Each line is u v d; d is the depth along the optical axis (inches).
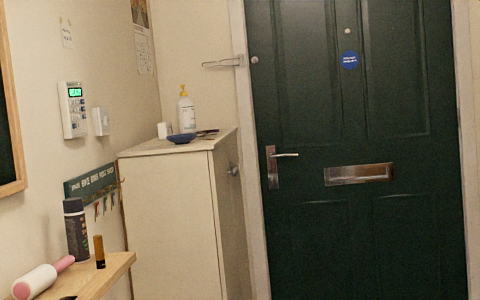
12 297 48.83
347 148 106.29
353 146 106.15
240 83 106.21
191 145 78.77
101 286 49.44
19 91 54.51
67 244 57.40
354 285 108.72
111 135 79.39
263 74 106.28
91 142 71.74
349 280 108.83
